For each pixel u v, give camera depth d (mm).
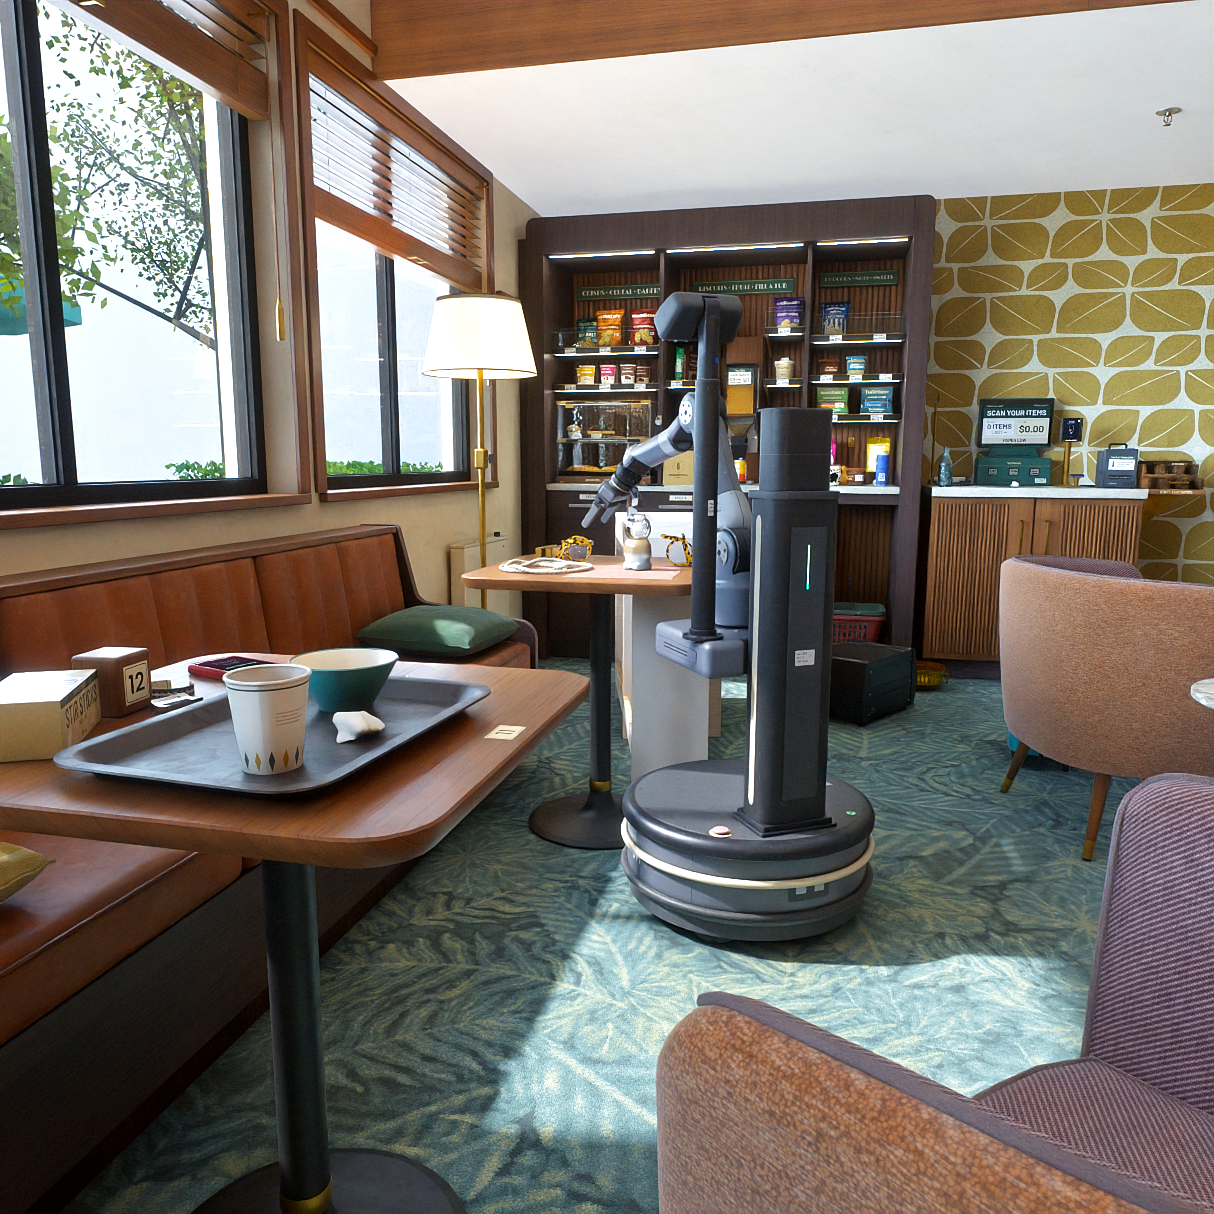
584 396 5154
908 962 1960
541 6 2985
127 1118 1428
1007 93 3285
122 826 789
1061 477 4682
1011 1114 865
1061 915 2164
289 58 2654
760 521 1919
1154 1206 377
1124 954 952
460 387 4305
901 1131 444
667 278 4640
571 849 2521
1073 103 3376
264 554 2433
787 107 3422
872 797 2915
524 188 4458
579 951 2000
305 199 2762
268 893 1105
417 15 3081
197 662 1315
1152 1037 930
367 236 3202
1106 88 3239
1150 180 4304
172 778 816
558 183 4376
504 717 1091
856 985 1874
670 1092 556
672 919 2047
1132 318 4502
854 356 4445
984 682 4421
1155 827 931
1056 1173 402
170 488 2414
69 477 2100
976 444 4686
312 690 1081
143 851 1423
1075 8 2646
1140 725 2348
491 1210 1311
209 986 1537
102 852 1416
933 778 3090
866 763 3240
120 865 1375
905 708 3944
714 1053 529
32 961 1167
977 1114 433
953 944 2033
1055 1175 402
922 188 4441
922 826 2686
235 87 2482
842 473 4596
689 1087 540
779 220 4294
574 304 5089
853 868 2016
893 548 4639
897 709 3856
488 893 2265
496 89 3262
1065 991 1854
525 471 4790
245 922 1627
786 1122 485
